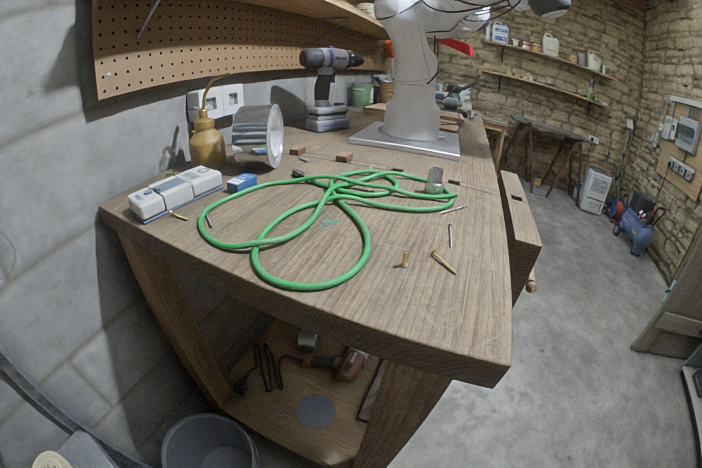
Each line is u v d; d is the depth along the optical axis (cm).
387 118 72.6
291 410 79.3
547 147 282.7
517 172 316.3
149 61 39.6
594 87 213.6
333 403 82.1
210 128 50.7
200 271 31.0
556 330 117.6
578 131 250.3
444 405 93.1
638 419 58.5
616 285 140.0
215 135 51.3
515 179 53.5
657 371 74.1
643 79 166.6
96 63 30.4
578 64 198.7
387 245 32.4
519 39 237.5
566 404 81.0
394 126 70.6
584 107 233.8
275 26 66.3
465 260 29.9
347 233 34.4
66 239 37.1
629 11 135.1
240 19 54.8
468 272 28.2
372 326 22.6
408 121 67.7
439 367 21.4
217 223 36.1
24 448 22.0
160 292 50.9
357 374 88.7
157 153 52.6
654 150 164.9
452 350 20.1
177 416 70.6
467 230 35.4
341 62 72.7
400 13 50.9
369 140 67.0
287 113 91.8
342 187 46.0
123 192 45.9
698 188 94.3
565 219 225.0
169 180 41.7
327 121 78.8
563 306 131.4
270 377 89.0
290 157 59.3
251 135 45.9
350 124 90.6
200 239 32.9
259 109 46.7
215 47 52.1
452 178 51.3
